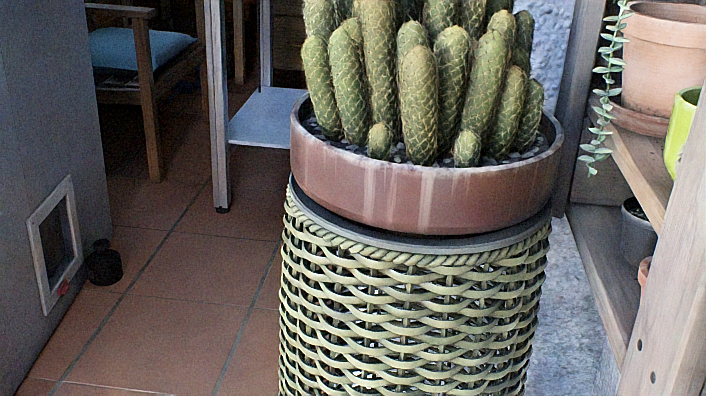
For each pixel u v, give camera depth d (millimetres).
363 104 517
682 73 495
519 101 495
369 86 512
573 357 856
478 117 491
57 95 1541
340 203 500
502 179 476
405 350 522
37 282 1477
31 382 1434
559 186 641
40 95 1454
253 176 2400
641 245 536
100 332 1592
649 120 510
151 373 1475
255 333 1615
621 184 632
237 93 3219
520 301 545
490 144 515
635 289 518
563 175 636
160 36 2485
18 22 1342
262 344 1580
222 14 1893
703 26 471
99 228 1852
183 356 1530
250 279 1819
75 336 1575
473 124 496
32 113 1420
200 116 2918
